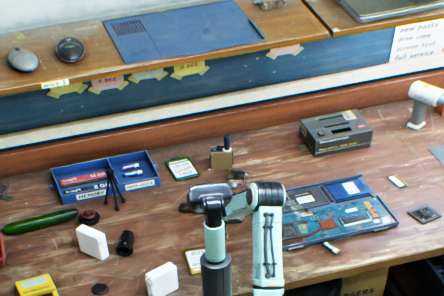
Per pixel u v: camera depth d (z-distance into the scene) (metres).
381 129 2.571
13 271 2.194
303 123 2.487
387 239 2.241
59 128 2.370
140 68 1.998
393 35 2.476
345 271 2.177
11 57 1.976
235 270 2.177
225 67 2.395
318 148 2.454
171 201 2.367
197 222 2.305
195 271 2.167
